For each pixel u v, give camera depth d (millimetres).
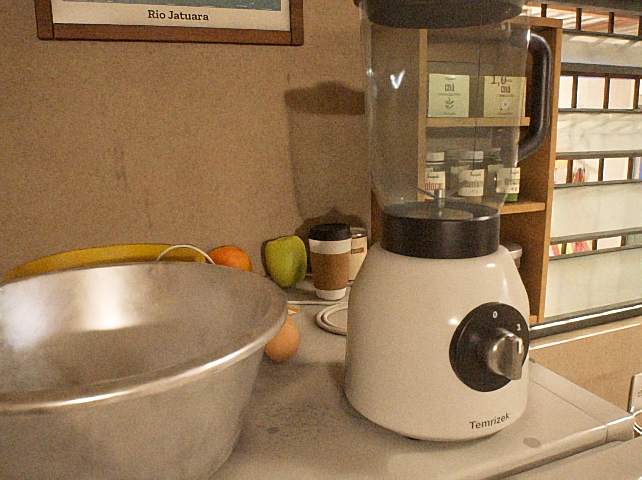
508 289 425
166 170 854
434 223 418
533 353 1232
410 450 424
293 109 912
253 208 919
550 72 473
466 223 417
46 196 796
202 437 354
